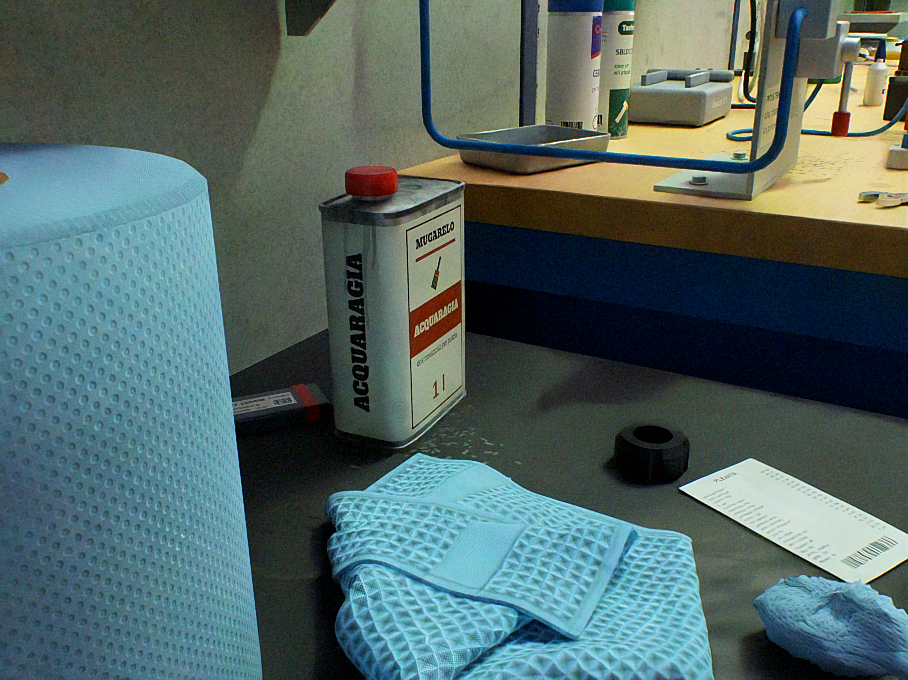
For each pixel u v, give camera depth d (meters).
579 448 0.627
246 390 0.725
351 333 0.602
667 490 0.573
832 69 0.826
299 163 0.797
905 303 0.725
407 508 0.503
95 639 0.289
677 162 0.785
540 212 0.844
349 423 0.630
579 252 0.860
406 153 0.943
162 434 0.296
